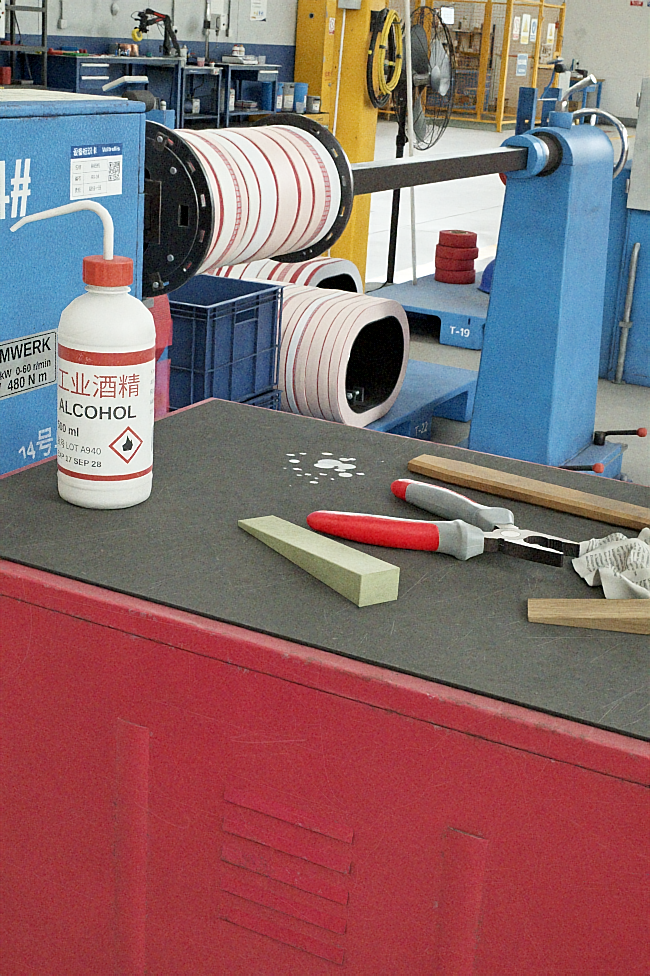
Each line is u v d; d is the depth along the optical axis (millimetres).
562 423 3653
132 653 863
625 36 23265
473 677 782
